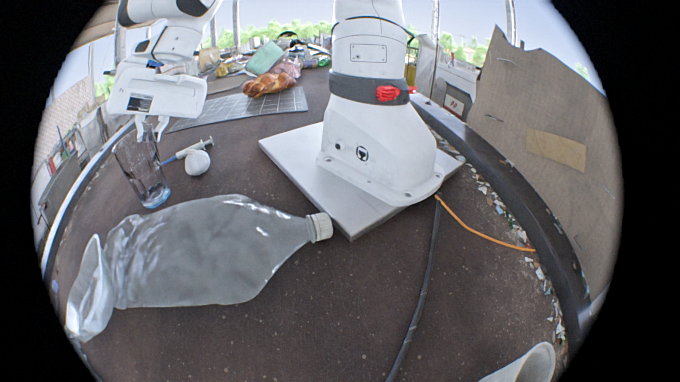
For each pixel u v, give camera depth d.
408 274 0.222
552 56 0.137
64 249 0.164
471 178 0.358
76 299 0.108
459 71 1.279
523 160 0.312
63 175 0.498
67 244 0.179
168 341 0.143
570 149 0.174
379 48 0.231
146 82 0.208
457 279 0.211
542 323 0.128
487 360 0.126
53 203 0.368
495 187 0.325
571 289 0.115
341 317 0.188
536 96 0.234
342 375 0.143
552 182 0.235
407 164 0.271
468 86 1.236
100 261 0.190
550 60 0.149
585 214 0.141
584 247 0.134
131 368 0.090
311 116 0.548
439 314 0.182
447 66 1.400
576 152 0.158
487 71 0.356
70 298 0.097
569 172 0.186
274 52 0.862
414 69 2.151
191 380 0.116
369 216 0.268
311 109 0.590
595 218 0.110
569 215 0.188
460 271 0.218
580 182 0.156
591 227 0.120
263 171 0.363
